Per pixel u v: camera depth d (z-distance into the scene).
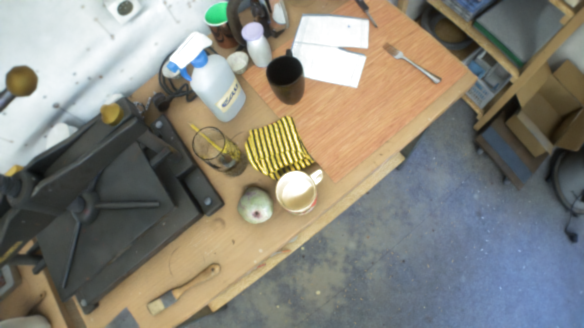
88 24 0.600
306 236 1.305
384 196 1.509
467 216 1.428
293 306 1.415
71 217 0.602
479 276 1.340
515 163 1.347
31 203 0.429
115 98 0.752
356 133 0.717
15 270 0.703
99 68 0.715
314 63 0.778
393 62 0.758
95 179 0.608
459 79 0.727
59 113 0.720
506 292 1.295
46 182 0.429
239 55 0.786
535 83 1.243
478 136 1.415
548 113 1.386
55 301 0.680
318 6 0.839
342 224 1.497
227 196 0.714
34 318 0.629
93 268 0.563
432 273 1.378
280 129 0.726
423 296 1.353
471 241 1.392
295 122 0.743
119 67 0.759
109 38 0.670
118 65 0.752
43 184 0.427
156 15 0.714
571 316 1.202
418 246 1.422
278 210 0.692
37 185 0.426
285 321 1.399
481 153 1.460
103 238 0.579
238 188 0.717
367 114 0.727
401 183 1.516
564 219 1.341
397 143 0.701
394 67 0.754
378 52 0.771
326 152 0.713
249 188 0.683
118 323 0.656
